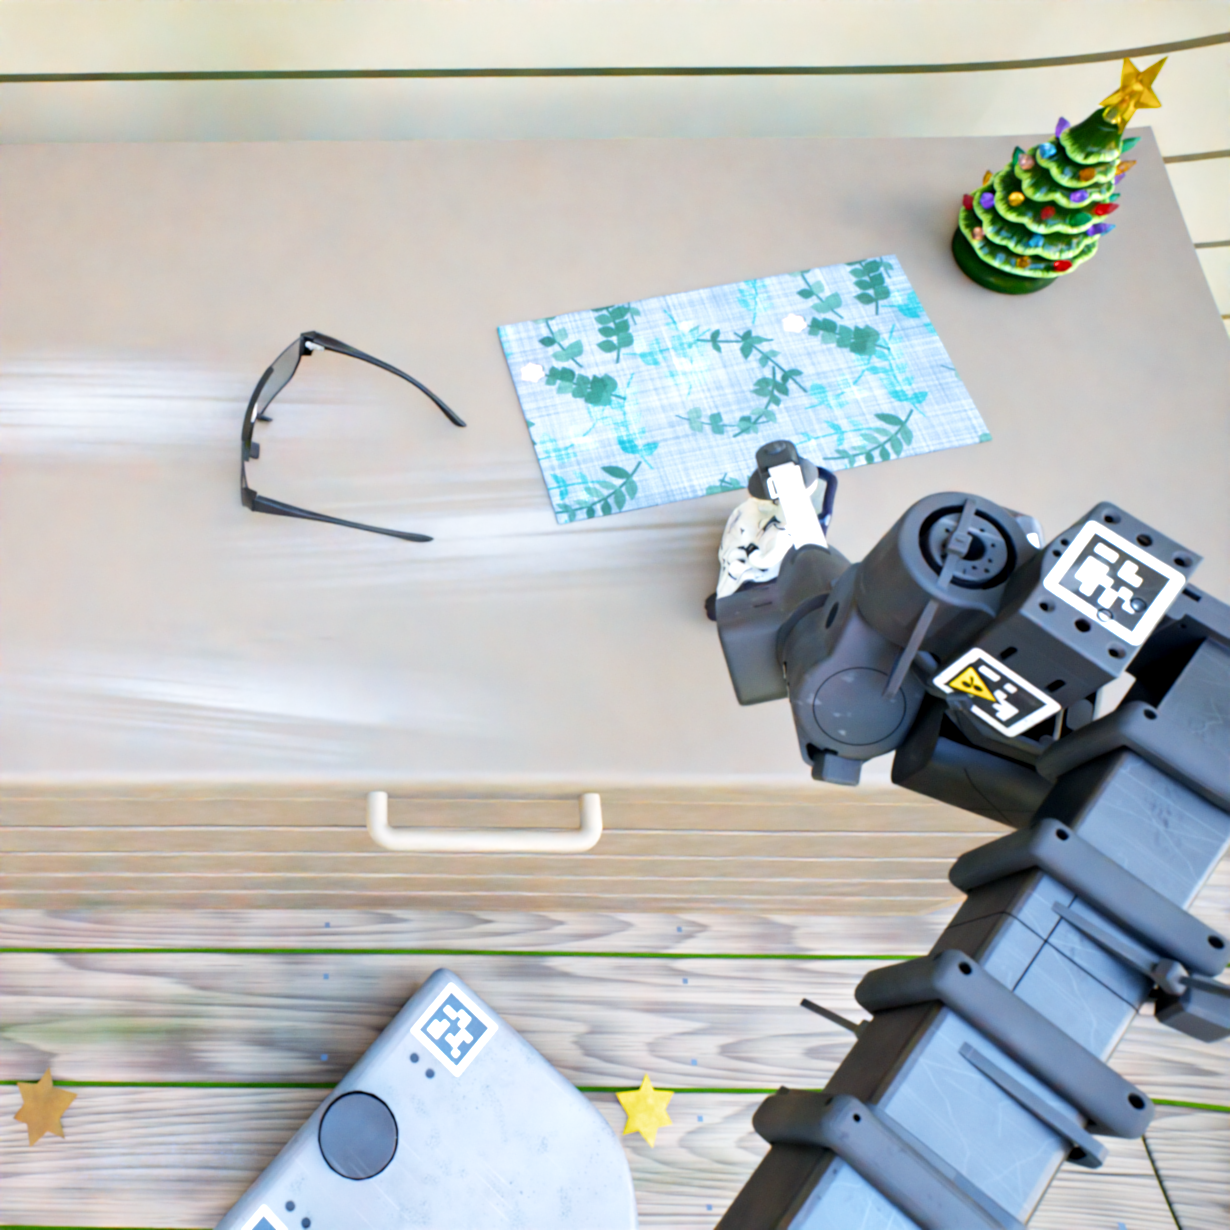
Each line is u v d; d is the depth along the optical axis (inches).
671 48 36.93
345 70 37.87
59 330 32.59
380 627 28.36
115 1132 44.83
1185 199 43.23
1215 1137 44.25
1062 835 11.41
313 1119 39.25
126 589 28.96
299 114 39.58
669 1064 45.50
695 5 35.47
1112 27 36.57
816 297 32.43
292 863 37.60
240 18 36.07
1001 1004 10.57
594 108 39.22
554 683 27.62
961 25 36.15
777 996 46.53
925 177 34.46
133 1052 46.07
